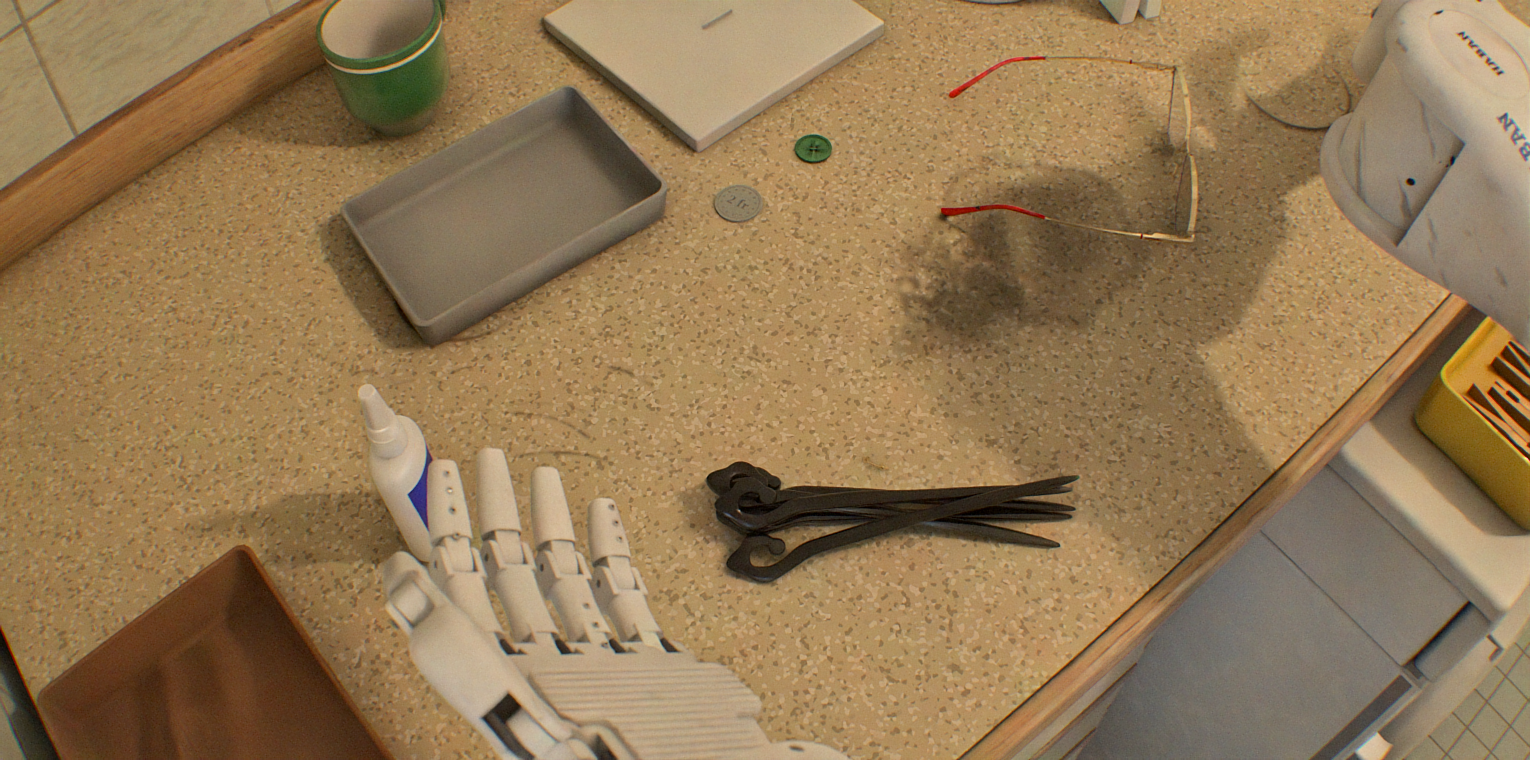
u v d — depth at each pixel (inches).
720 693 15.82
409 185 29.61
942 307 28.38
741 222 29.62
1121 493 25.94
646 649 16.98
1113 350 27.79
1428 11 19.78
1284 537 32.28
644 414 26.93
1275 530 32.44
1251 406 27.04
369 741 22.94
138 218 29.96
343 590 24.75
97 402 27.06
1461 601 27.60
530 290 28.40
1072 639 24.27
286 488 25.95
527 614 16.86
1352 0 34.43
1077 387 27.29
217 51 30.32
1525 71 19.47
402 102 29.68
